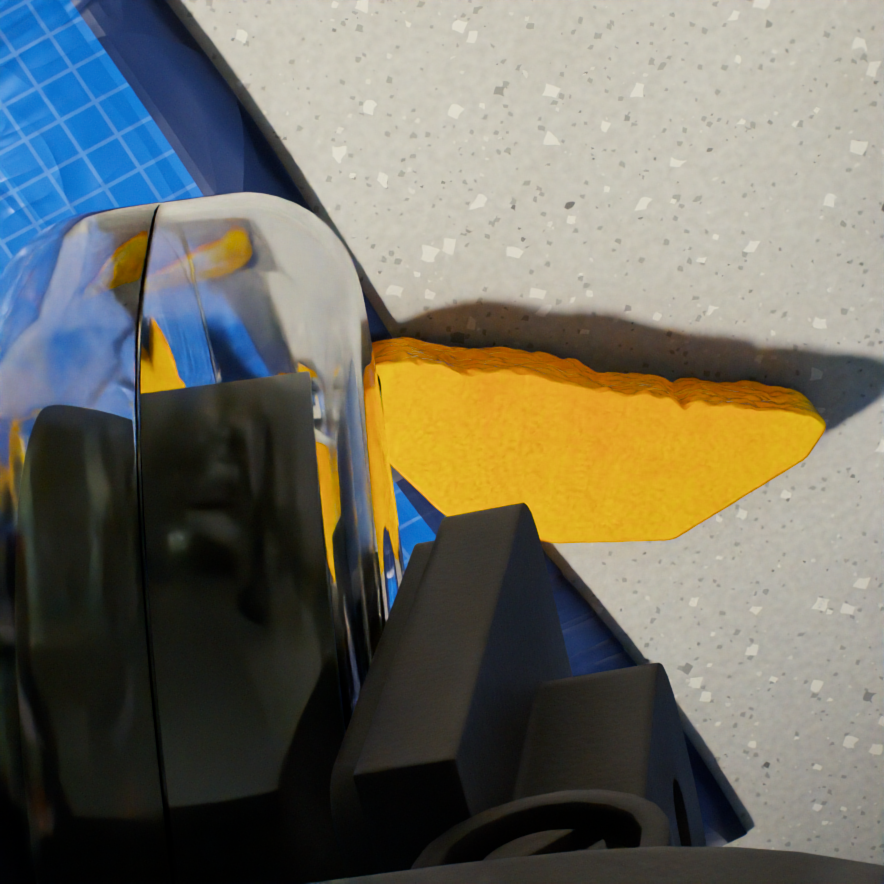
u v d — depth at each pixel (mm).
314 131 481
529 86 481
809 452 505
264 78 475
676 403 497
